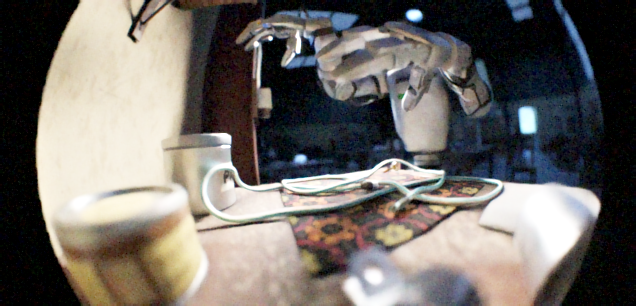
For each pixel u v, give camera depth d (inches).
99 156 2.59
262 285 2.56
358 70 4.87
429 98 14.93
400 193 7.83
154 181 7.91
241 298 2.07
